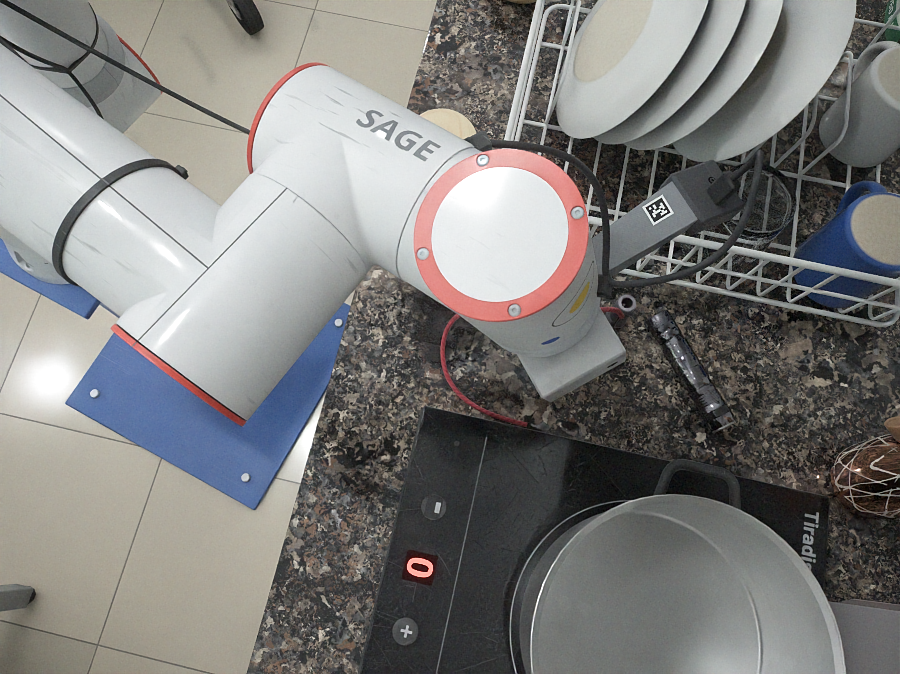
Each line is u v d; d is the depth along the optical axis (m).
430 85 0.784
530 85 0.756
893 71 0.652
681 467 0.498
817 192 0.749
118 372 1.559
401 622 0.563
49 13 0.625
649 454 0.669
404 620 0.564
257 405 0.350
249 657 1.407
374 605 0.572
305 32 1.833
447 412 0.614
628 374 0.691
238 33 1.831
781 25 0.619
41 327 1.601
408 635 0.561
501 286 0.307
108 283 0.332
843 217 0.616
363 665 0.556
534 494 0.594
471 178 0.318
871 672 0.572
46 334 1.596
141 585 1.444
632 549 0.579
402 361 0.694
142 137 1.742
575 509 0.591
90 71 0.730
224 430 1.523
